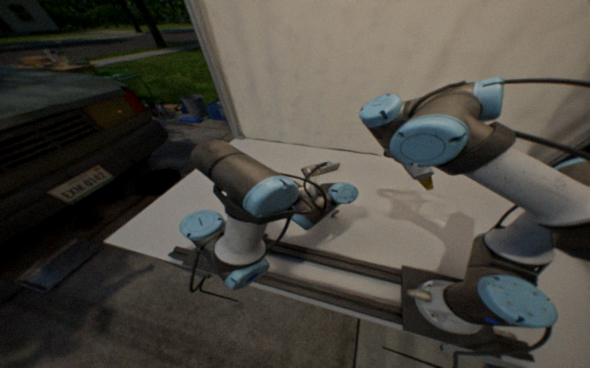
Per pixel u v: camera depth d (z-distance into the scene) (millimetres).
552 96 635
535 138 194
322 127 963
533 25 525
